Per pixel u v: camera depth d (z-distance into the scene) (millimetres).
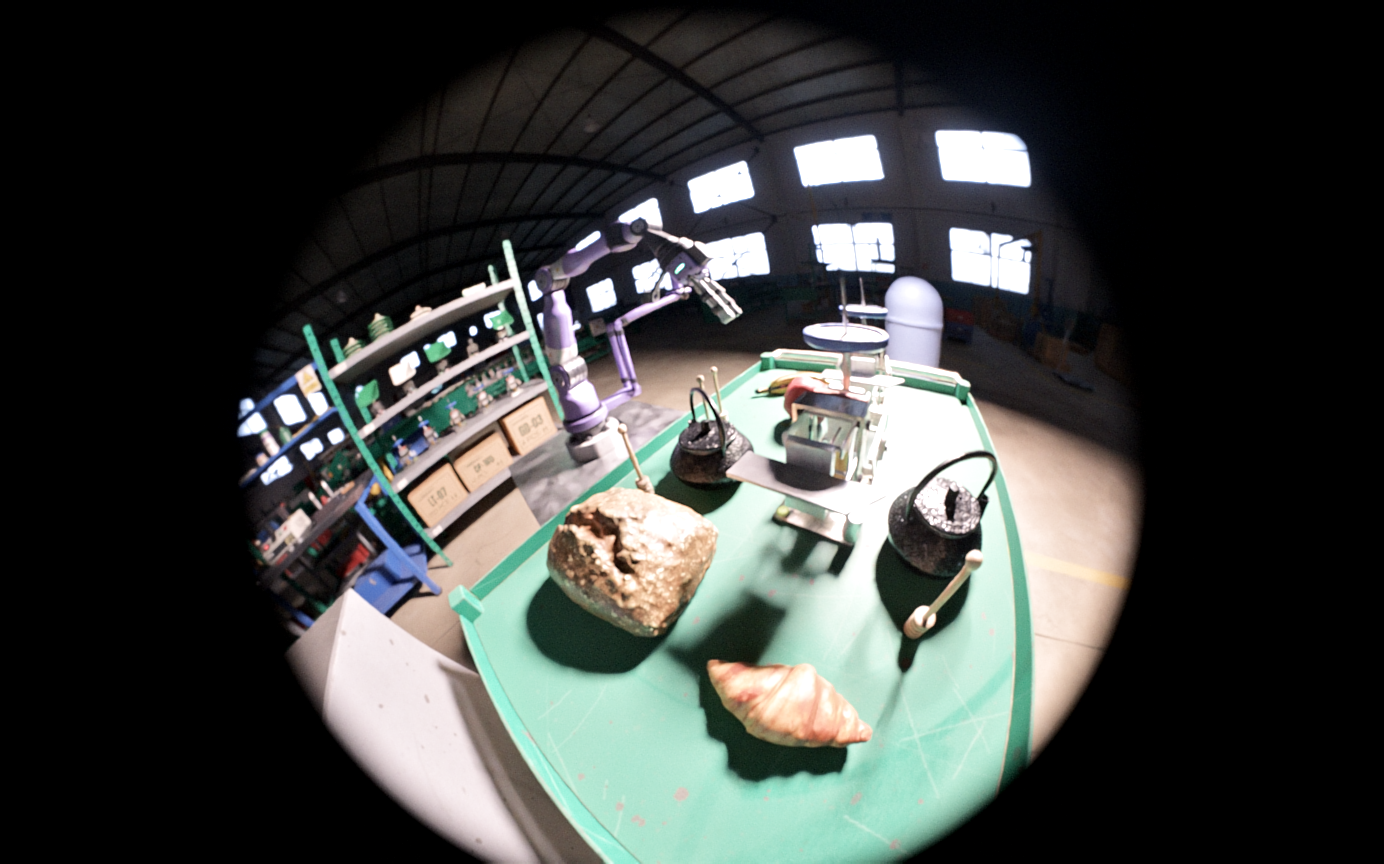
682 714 154
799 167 6831
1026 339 2596
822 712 113
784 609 217
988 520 201
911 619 153
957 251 5297
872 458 208
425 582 1067
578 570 212
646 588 202
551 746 126
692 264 347
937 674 116
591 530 239
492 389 3916
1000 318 4545
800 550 266
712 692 167
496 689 158
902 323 1360
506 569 297
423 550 1285
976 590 152
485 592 272
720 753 122
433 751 88
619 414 865
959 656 117
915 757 73
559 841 80
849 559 239
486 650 205
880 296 3870
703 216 10730
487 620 240
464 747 126
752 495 350
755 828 67
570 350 564
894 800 54
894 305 1358
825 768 93
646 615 195
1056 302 3134
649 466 451
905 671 132
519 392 1762
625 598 197
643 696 170
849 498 172
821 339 212
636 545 215
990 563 164
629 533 221
